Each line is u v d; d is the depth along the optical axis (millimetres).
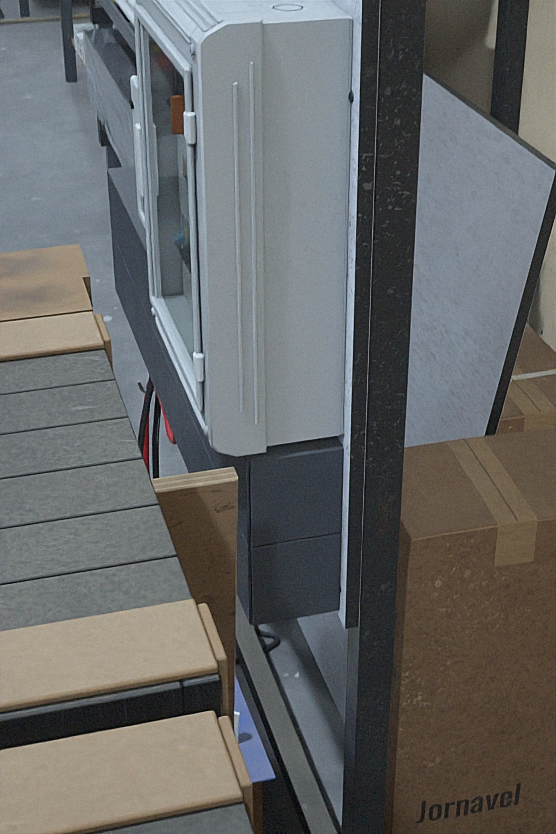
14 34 6039
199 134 1081
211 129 1076
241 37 1045
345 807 1539
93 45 3834
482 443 1610
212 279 1143
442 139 1798
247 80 1063
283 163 1113
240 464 1281
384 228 1147
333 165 1126
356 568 1328
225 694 371
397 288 1180
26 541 417
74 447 467
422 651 1532
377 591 1351
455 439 1745
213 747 334
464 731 1614
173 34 1131
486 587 1504
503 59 2604
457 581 1491
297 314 1189
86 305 563
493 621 1533
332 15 1073
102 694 355
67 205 4127
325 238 1159
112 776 325
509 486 1526
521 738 1643
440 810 1676
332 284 1183
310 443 1279
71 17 5214
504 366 1621
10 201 4161
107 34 3947
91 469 454
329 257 1169
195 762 329
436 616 1510
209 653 366
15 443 469
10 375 514
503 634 1546
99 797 319
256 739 1654
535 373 1850
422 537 1452
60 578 400
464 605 1511
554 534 1488
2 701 349
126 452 464
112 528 423
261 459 1254
